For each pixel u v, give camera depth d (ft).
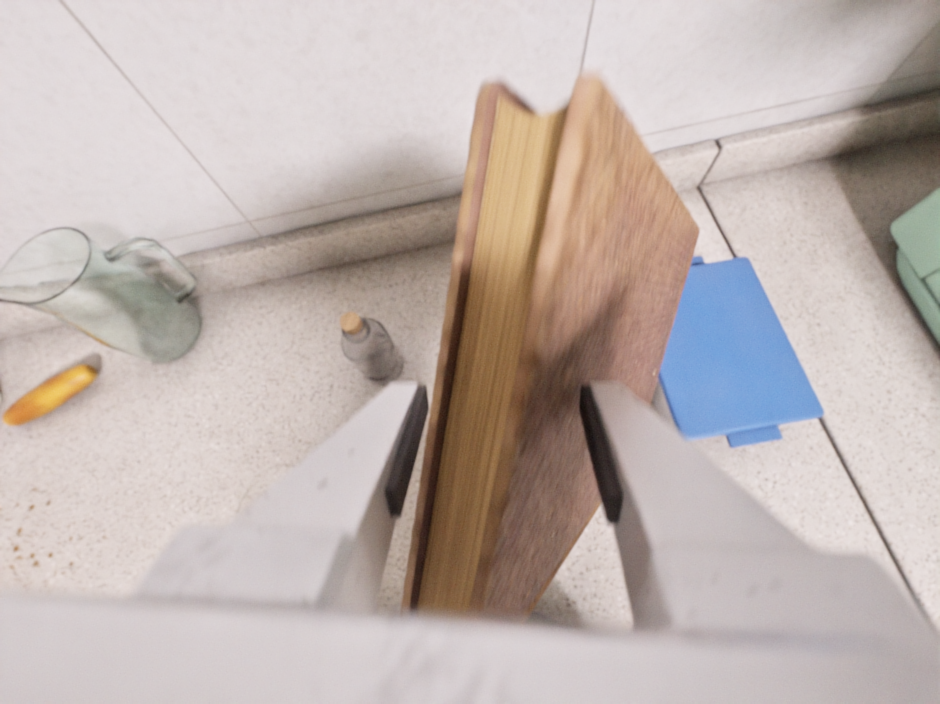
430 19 0.868
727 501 0.196
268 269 1.406
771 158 1.402
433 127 1.102
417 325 1.358
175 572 0.169
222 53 0.850
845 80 1.228
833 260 1.320
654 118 1.218
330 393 1.299
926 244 1.166
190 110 0.941
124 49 0.811
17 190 1.034
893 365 1.190
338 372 1.322
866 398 1.164
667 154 1.318
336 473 0.230
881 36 1.117
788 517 1.075
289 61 0.888
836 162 1.451
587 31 0.953
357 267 1.458
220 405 1.314
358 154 1.133
